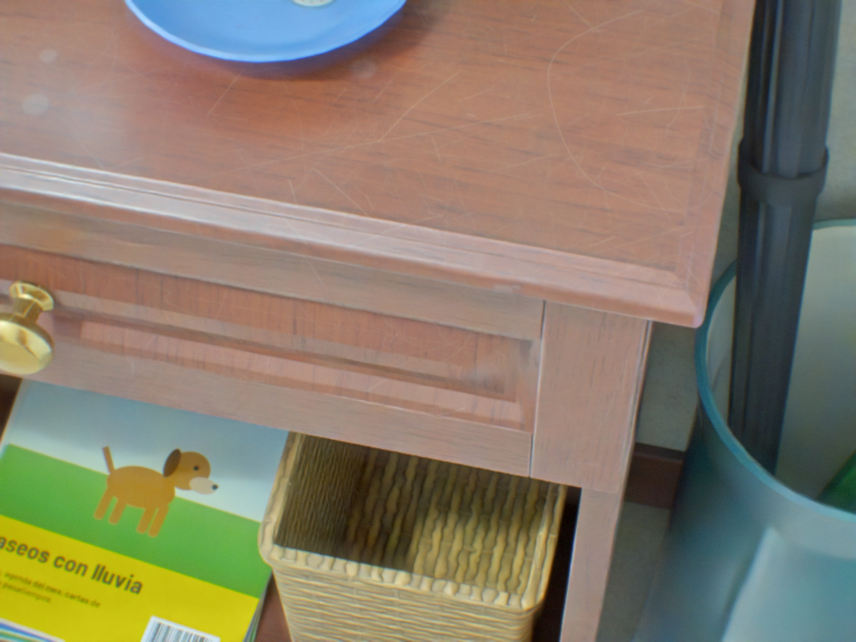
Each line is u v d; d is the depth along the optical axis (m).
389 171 0.674
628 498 1.491
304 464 1.114
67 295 0.767
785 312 1.051
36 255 0.758
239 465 1.299
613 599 1.453
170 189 0.672
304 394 0.789
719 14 0.714
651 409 1.395
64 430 1.315
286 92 0.694
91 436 1.312
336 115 0.688
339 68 0.700
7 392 1.349
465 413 0.775
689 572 1.191
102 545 1.266
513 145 0.680
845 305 1.154
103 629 1.233
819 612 1.115
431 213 0.664
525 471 0.802
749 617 1.155
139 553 1.263
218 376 0.793
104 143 0.682
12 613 1.239
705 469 1.100
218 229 0.669
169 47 0.706
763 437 1.118
